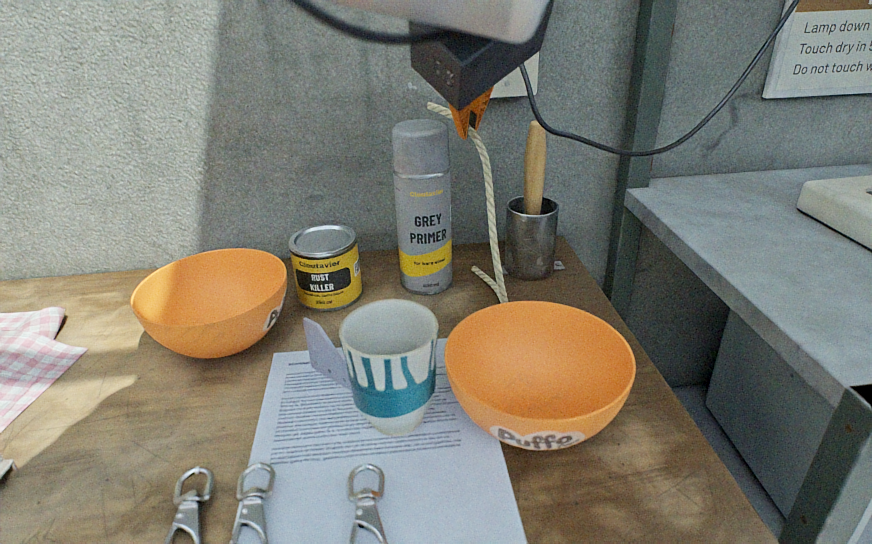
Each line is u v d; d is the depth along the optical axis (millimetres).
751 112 748
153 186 709
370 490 412
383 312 487
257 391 536
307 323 531
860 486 411
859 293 505
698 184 749
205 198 724
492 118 714
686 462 444
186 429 495
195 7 616
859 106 760
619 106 724
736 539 384
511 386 516
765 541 382
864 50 709
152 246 749
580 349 510
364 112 693
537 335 529
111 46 626
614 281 814
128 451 474
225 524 409
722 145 767
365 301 670
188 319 616
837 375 410
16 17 602
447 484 433
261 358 580
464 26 240
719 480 427
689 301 893
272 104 676
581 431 401
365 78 674
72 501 431
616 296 828
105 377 561
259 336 563
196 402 525
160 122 672
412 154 592
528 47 449
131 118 666
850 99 754
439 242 647
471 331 509
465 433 479
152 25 620
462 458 455
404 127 603
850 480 406
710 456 448
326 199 743
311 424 494
